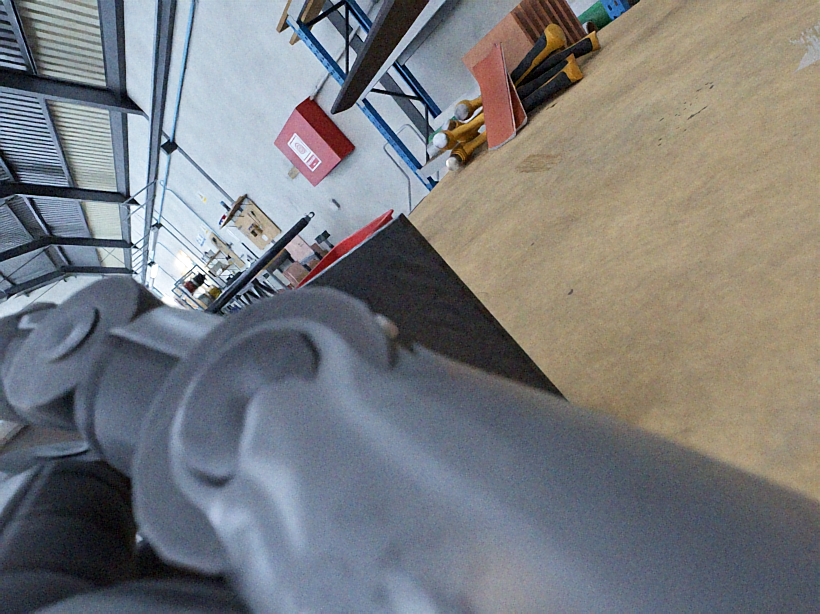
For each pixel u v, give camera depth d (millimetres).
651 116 461
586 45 891
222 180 6849
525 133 818
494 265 459
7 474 61
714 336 210
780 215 237
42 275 16359
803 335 180
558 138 642
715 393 188
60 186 9683
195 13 4375
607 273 308
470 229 613
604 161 459
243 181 6461
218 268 9982
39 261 15301
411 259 165
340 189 5172
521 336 325
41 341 56
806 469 147
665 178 348
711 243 258
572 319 297
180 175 7682
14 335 61
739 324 205
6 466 63
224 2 4038
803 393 164
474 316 172
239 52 4424
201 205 8162
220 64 4744
